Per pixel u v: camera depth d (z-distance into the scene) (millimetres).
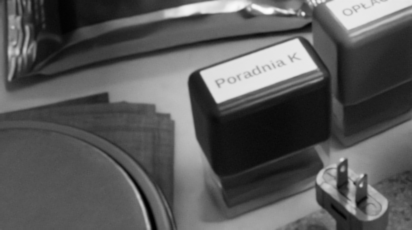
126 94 600
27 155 341
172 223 325
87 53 602
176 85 606
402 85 593
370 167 568
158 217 324
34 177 334
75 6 613
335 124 588
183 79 609
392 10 534
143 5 614
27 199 328
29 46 609
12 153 342
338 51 526
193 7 614
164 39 614
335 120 580
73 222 320
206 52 625
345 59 528
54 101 594
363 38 524
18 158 340
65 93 599
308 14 627
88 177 332
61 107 581
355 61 530
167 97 599
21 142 345
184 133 581
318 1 642
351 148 577
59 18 611
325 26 530
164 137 569
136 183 336
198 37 621
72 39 597
